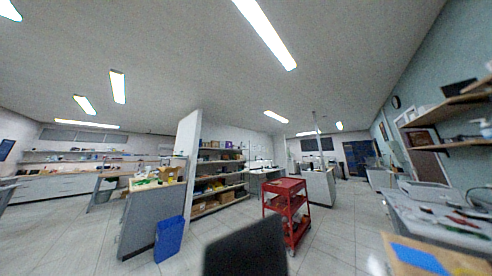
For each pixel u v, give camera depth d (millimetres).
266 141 4941
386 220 1973
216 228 1834
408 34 1119
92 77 1635
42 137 3571
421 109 1173
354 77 1732
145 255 1350
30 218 2248
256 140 4425
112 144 4620
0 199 2301
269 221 577
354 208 2432
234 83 1825
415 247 628
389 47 1252
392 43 1207
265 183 1802
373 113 3291
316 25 1027
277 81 1794
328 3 879
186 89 1965
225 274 398
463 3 779
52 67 1445
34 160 3436
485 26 704
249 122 3962
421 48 1217
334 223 1914
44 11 897
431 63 1144
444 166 1323
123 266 1218
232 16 950
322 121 3995
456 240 612
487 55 728
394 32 1098
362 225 1846
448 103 774
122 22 979
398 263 539
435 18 989
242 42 1169
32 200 3071
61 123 3711
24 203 2992
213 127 3105
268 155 4846
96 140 4321
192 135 2189
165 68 1493
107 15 929
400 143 2329
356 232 1684
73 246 1509
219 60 1383
